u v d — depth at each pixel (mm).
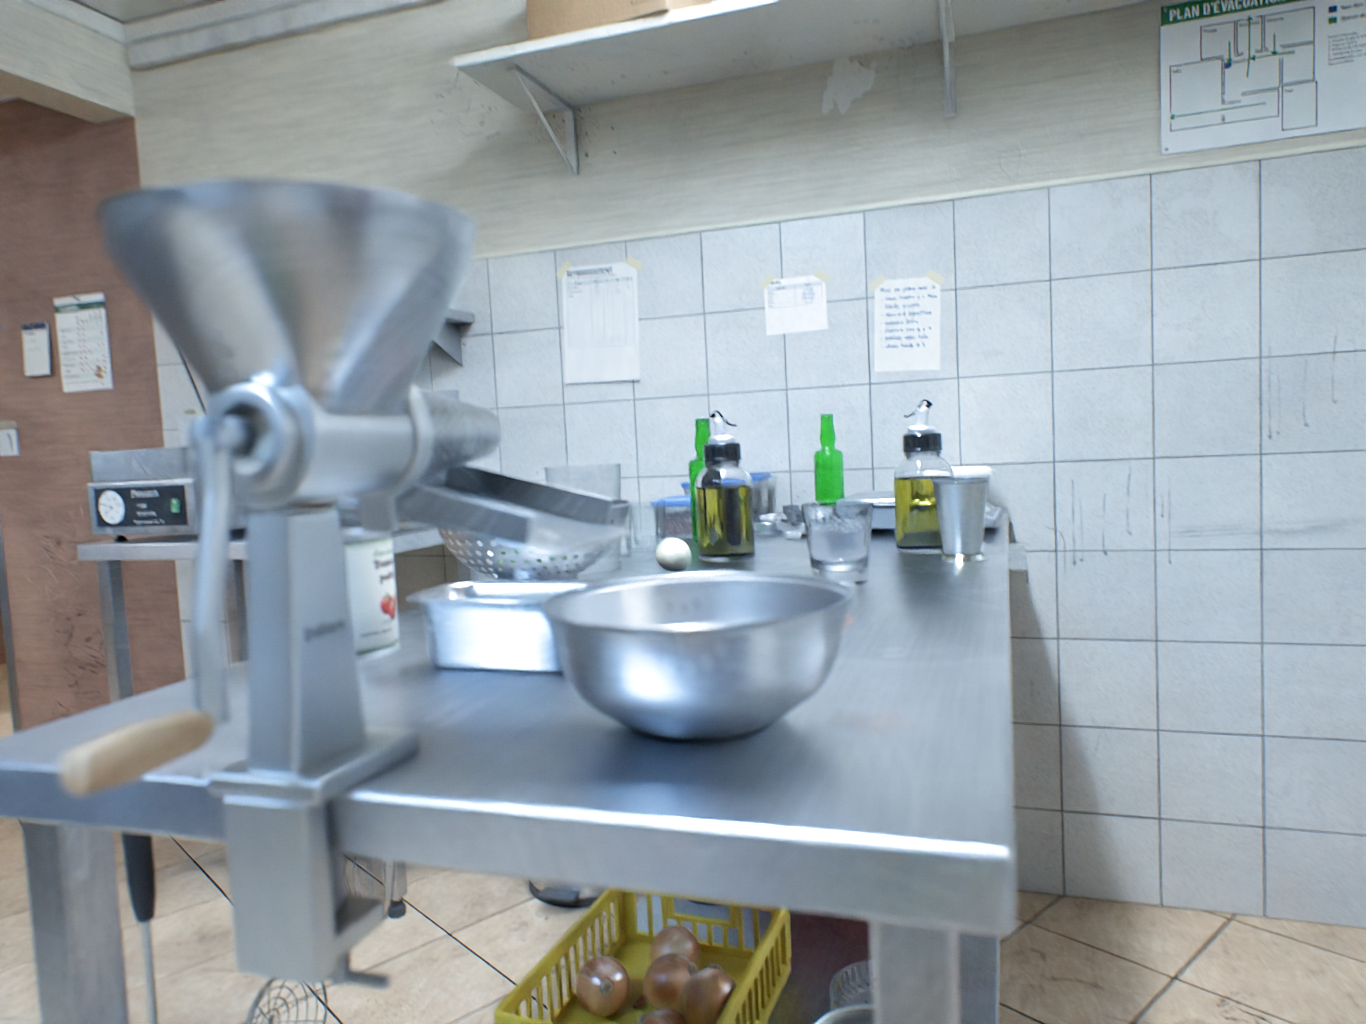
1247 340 1940
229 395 521
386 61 2543
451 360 2554
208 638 487
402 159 2553
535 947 2043
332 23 2563
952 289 2118
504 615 792
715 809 482
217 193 465
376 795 529
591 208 2387
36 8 2563
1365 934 1941
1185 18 1926
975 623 901
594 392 2425
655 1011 1264
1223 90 1915
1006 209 2068
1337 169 1866
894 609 991
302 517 537
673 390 2354
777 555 1482
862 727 603
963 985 1434
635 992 1437
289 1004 1880
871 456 2209
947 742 566
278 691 531
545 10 2027
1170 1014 1711
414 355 577
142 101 2824
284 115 2664
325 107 2618
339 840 538
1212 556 1995
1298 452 1928
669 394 2359
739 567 1368
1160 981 1812
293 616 529
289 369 514
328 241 484
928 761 536
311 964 524
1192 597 2014
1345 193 1865
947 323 2128
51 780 610
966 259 2103
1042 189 2041
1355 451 1896
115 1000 691
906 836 439
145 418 2928
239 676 835
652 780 527
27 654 3185
